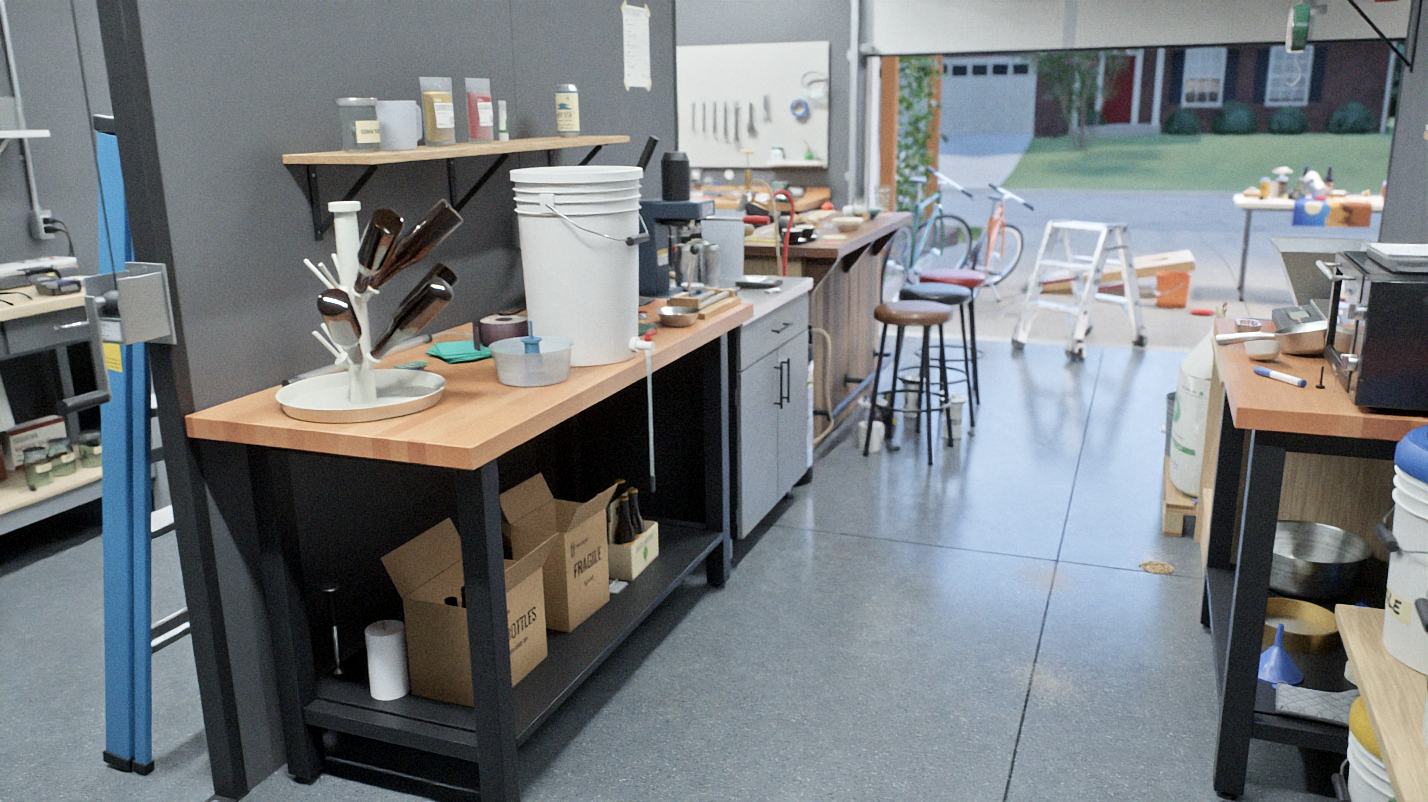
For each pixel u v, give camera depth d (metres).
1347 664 2.567
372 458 2.113
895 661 3.078
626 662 3.097
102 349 2.106
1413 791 1.610
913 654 3.115
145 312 2.150
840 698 2.892
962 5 6.645
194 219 2.262
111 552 2.489
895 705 2.854
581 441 3.810
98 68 4.462
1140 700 2.858
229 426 2.224
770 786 2.525
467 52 3.104
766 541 3.934
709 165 7.532
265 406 2.325
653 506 3.770
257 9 2.374
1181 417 3.903
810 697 2.899
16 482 3.926
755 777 2.559
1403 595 1.949
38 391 4.330
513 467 3.516
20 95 4.165
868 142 7.135
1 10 4.053
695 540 3.425
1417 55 3.734
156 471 4.238
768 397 3.818
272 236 2.467
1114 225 6.528
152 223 2.166
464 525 2.198
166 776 2.601
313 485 2.657
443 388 2.350
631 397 3.696
